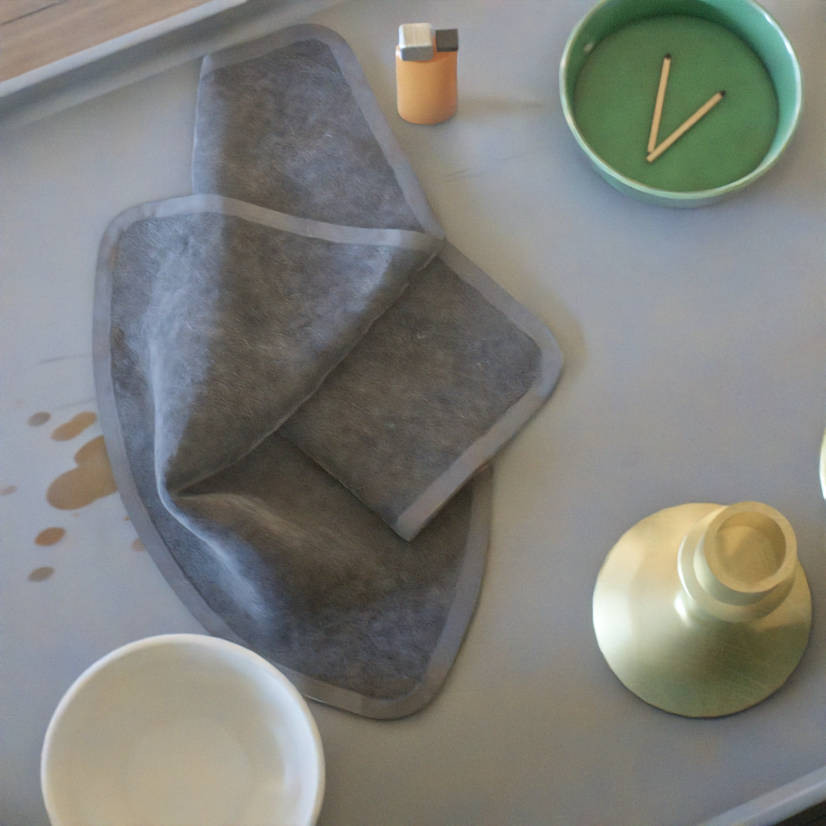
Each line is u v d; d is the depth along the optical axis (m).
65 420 0.835
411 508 0.808
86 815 0.757
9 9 1.736
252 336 0.825
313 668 0.794
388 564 0.809
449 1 0.903
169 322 0.830
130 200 0.870
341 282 0.843
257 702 0.776
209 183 0.859
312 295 0.841
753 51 0.887
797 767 0.778
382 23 0.900
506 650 0.798
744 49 0.888
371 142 0.874
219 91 0.879
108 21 1.730
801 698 0.788
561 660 0.796
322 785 0.741
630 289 0.853
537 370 0.837
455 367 0.837
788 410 0.833
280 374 0.818
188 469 0.792
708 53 0.887
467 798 0.776
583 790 0.776
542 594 0.806
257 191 0.862
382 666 0.794
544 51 0.894
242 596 0.800
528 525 0.817
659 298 0.852
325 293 0.841
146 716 0.779
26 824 0.773
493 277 0.856
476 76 0.890
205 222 0.850
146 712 0.779
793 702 0.788
